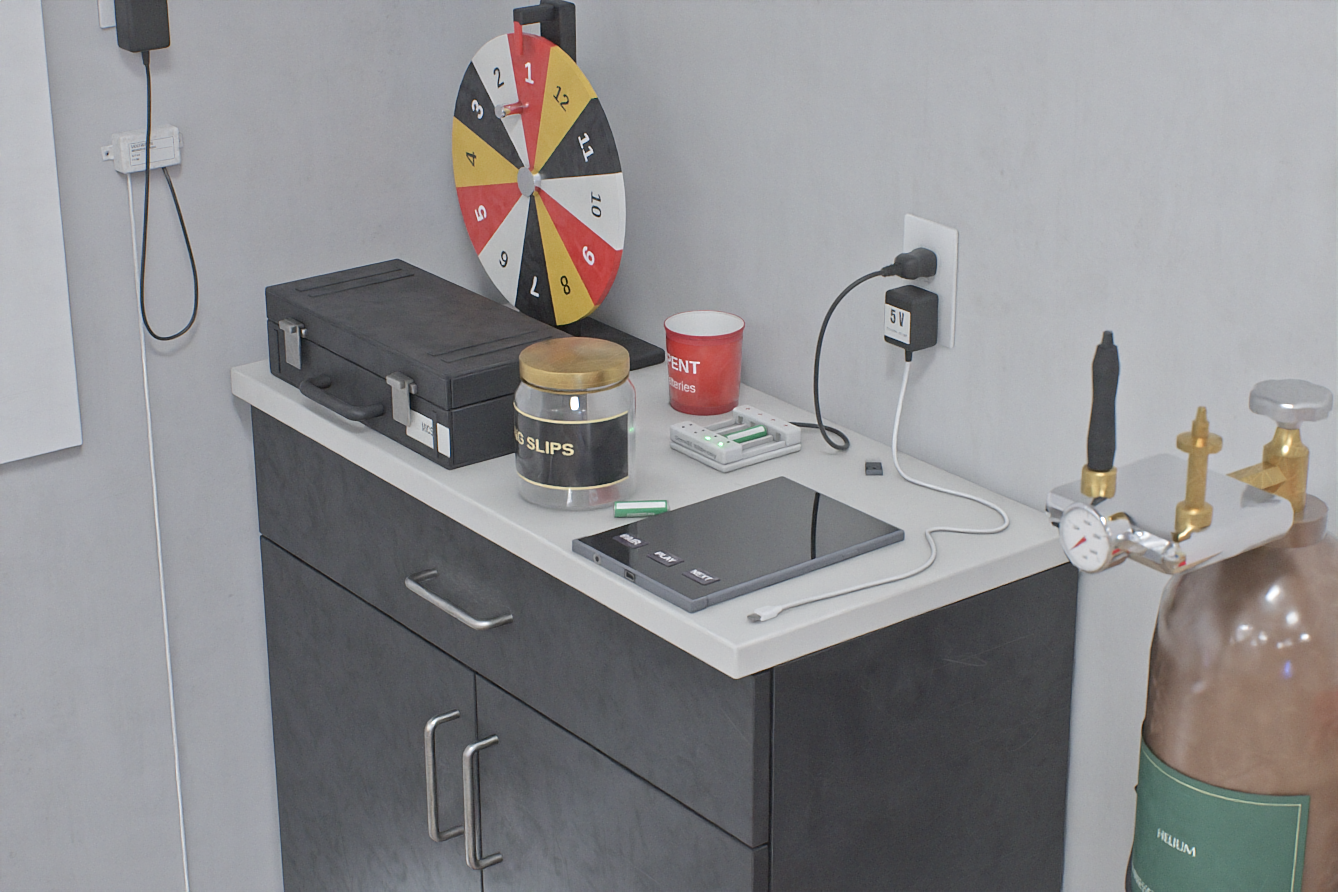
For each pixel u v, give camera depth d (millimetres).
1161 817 1979
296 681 2776
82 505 2663
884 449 2461
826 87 2450
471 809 2454
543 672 2354
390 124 2756
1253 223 2066
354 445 2504
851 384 2521
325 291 2609
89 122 2543
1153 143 2133
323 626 2693
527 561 2332
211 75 2609
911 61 2346
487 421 2424
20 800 2721
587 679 2295
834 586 2171
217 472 2751
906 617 2177
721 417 2543
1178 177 2119
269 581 2773
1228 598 1904
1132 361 2209
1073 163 2211
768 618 2108
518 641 2377
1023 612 2268
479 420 2418
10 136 2475
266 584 2781
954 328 2379
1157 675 1961
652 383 2634
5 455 2571
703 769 2178
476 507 2343
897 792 2235
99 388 2635
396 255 2809
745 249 2608
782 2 2473
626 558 2200
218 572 2788
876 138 2409
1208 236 2107
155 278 2638
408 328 2505
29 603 2659
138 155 2561
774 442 2457
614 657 2251
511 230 2695
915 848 2272
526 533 2284
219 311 2695
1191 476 1779
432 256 2838
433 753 2493
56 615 2682
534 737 2394
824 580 2182
